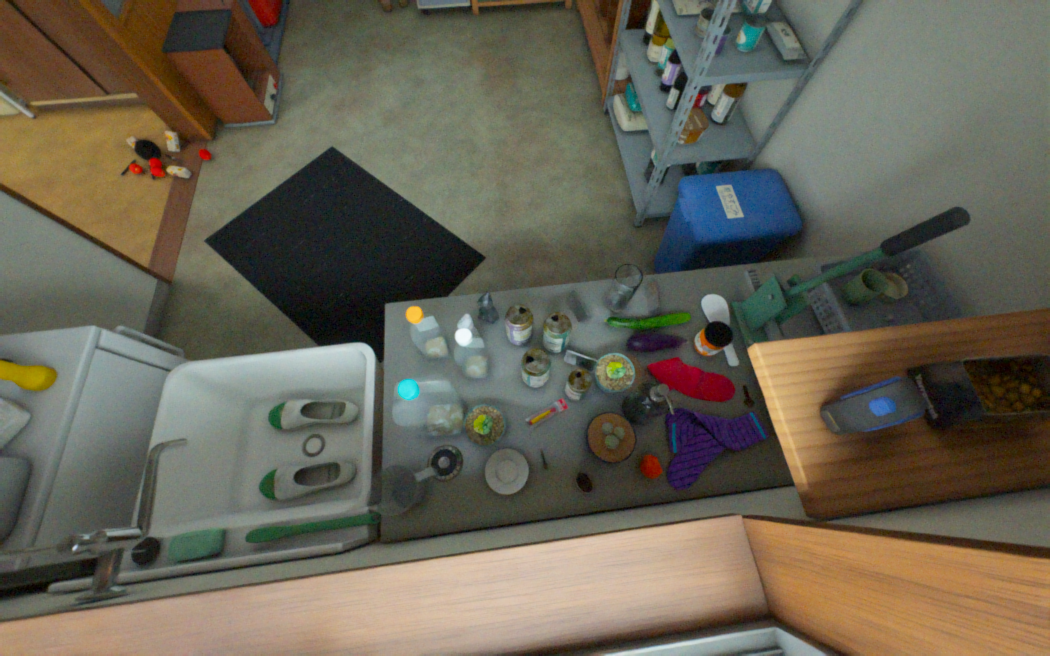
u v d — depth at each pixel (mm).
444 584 406
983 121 919
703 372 952
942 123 1002
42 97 2281
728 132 1733
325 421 1169
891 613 260
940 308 979
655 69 1886
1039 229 844
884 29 1119
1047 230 832
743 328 998
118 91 2321
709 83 1361
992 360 432
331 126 2351
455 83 2503
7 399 861
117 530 580
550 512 840
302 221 2082
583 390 836
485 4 2721
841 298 1039
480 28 2715
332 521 850
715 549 420
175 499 947
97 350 932
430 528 826
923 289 1011
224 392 1122
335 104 2422
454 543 653
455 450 880
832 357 451
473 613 396
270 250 2013
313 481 1111
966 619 214
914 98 1061
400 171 2224
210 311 1884
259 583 410
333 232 2058
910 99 1071
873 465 406
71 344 911
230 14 2051
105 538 558
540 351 854
